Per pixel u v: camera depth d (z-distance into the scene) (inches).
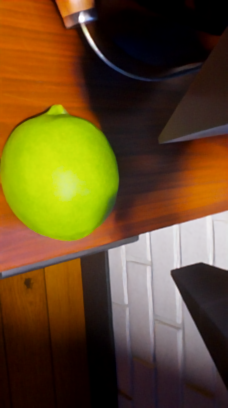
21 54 9.17
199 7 8.43
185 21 8.96
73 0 8.71
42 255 9.82
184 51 10.24
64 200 7.52
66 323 37.63
